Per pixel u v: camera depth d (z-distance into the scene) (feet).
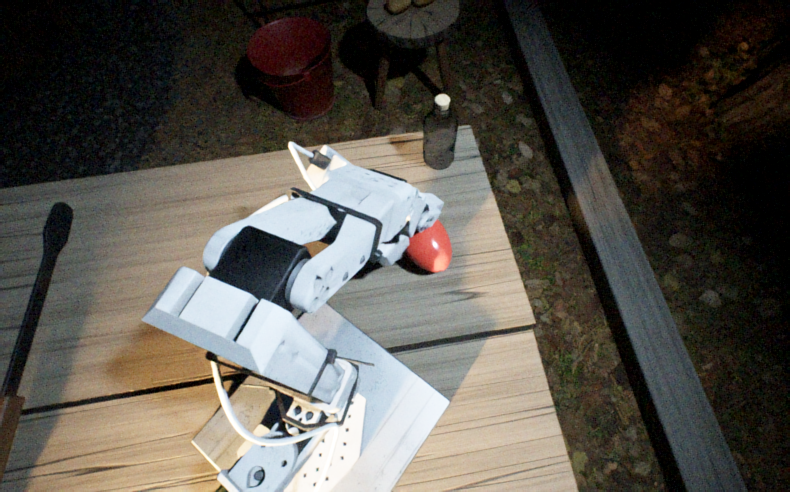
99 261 1.485
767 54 5.223
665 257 4.208
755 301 3.987
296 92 4.532
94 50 5.632
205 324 0.469
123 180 1.638
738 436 3.482
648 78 5.293
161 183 1.629
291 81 4.353
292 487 1.084
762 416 3.543
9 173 4.751
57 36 5.753
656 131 4.912
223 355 0.470
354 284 1.436
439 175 1.631
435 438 1.222
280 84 4.411
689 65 5.386
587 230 4.080
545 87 4.859
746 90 4.631
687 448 3.195
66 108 5.177
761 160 4.654
